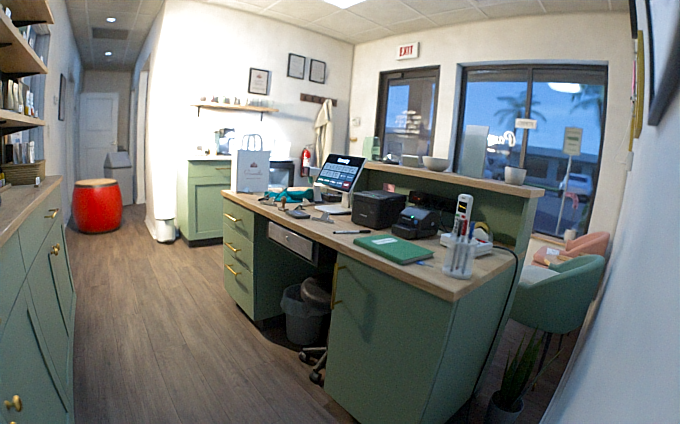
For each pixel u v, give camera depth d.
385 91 3.853
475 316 0.830
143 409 0.998
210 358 1.399
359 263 0.946
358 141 4.230
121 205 3.134
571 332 1.732
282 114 3.674
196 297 1.974
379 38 3.704
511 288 0.971
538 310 1.194
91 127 5.177
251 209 1.475
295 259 1.716
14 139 1.235
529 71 2.491
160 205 3.007
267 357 1.470
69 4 2.237
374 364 0.926
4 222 0.541
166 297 1.911
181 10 2.602
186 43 2.745
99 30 3.137
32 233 0.782
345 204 1.493
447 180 1.147
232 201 1.699
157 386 1.142
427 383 0.767
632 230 0.603
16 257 0.599
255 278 1.579
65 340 1.030
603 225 2.034
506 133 2.804
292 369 1.401
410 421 0.817
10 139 1.179
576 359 1.250
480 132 1.137
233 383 1.254
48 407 0.575
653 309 0.191
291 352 1.532
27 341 0.576
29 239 0.741
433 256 0.915
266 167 1.813
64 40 2.527
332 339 1.086
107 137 5.431
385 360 0.887
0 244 0.462
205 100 2.991
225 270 1.898
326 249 1.148
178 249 2.796
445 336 0.721
